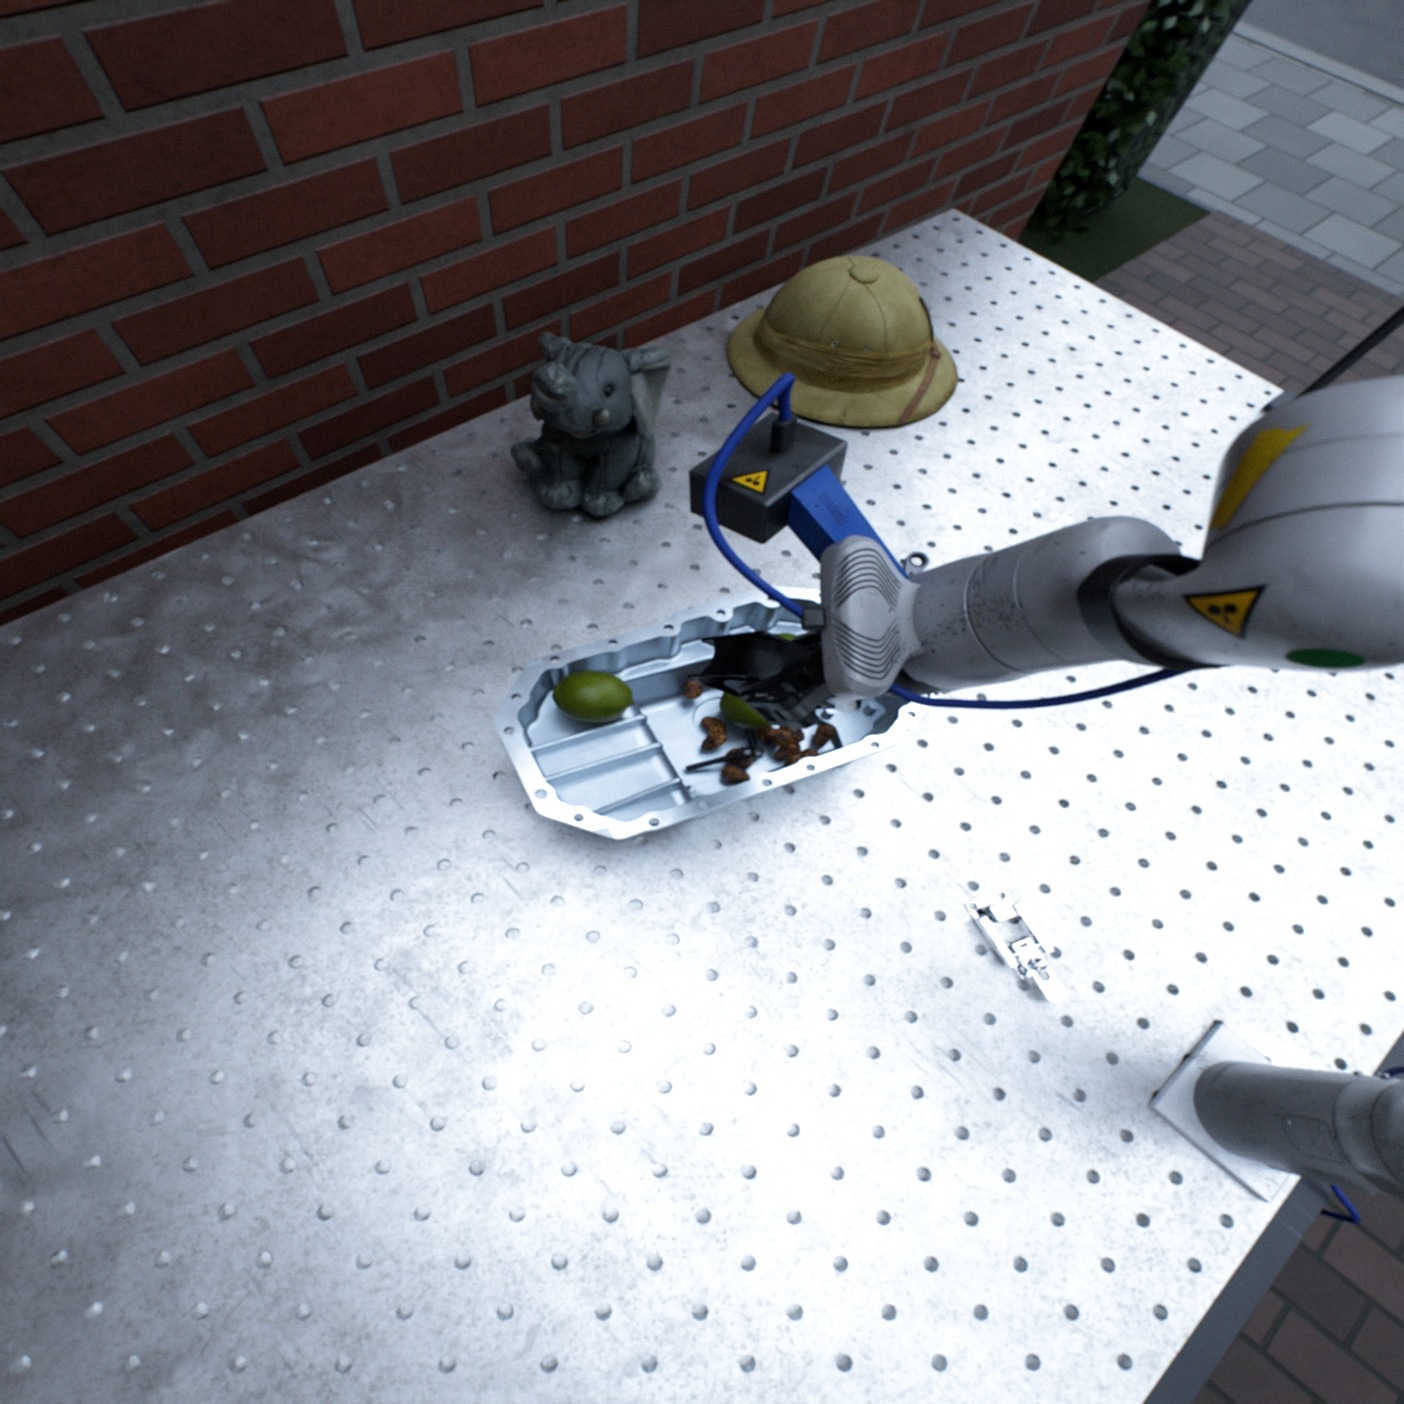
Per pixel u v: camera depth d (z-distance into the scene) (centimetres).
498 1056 65.5
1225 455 25.7
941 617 34.6
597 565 90.4
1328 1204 140.0
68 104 60.3
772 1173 63.4
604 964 69.8
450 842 73.7
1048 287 124.0
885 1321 59.4
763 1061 67.2
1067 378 113.9
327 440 103.0
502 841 74.2
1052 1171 65.3
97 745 74.9
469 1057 65.3
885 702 82.4
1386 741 89.5
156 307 76.1
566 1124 63.6
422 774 77.8
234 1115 61.8
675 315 130.6
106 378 78.3
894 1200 63.3
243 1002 66.7
